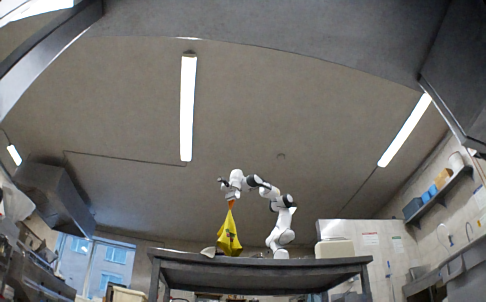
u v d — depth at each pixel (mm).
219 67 2474
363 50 395
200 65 2453
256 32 384
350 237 3314
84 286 4522
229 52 2348
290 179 3850
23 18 1700
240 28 379
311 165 3604
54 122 2943
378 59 404
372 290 2778
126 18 352
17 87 179
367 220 3547
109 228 5437
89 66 2358
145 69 2457
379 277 2916
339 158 3488
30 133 3082
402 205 3970
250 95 2734
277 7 349
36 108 2721
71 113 2844
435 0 287
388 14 333
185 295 4799
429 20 321
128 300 2493
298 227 5100
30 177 3076
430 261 2916
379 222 3549
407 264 3076
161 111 2889
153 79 2556
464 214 2436
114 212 4814
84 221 4155
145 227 5250
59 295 2926
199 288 1653
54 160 3585
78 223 3889
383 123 2970
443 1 282
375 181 3924
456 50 293
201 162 3568
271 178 3831
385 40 373
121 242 5301
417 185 3636
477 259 834
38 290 2265
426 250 3083
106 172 3787
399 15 330
